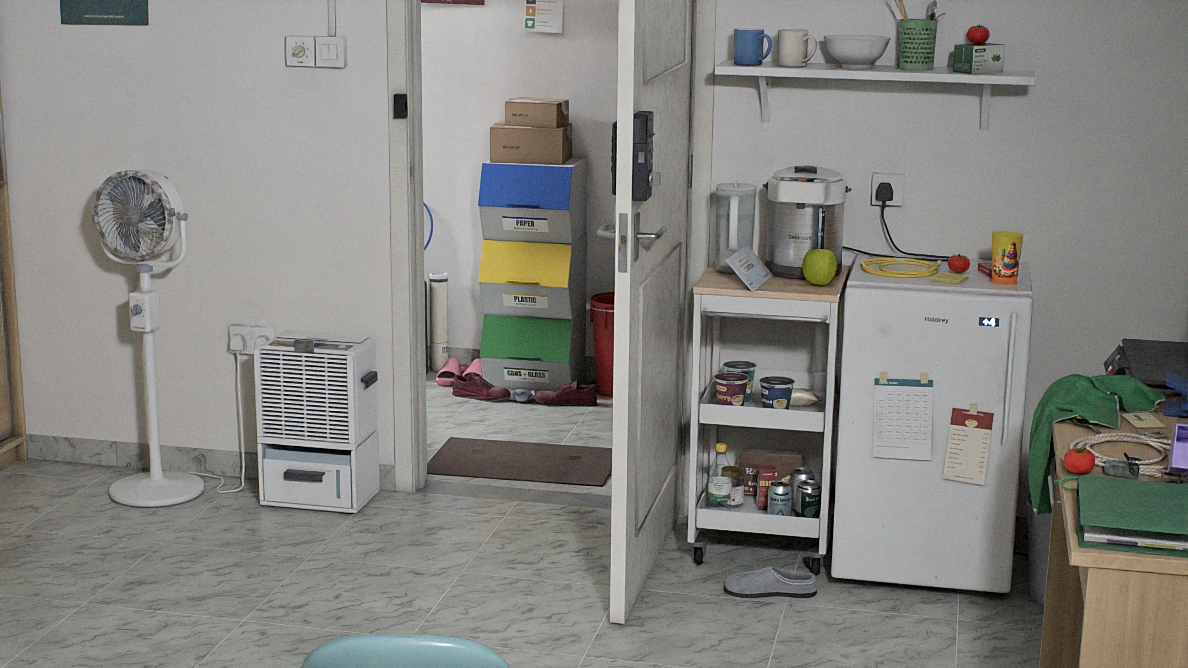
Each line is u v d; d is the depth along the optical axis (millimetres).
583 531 4978
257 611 4388
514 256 6249
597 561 4752
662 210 4478
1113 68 4548
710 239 4897
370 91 5006
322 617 4357
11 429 5480
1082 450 3235
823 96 4730
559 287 6211
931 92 4665
